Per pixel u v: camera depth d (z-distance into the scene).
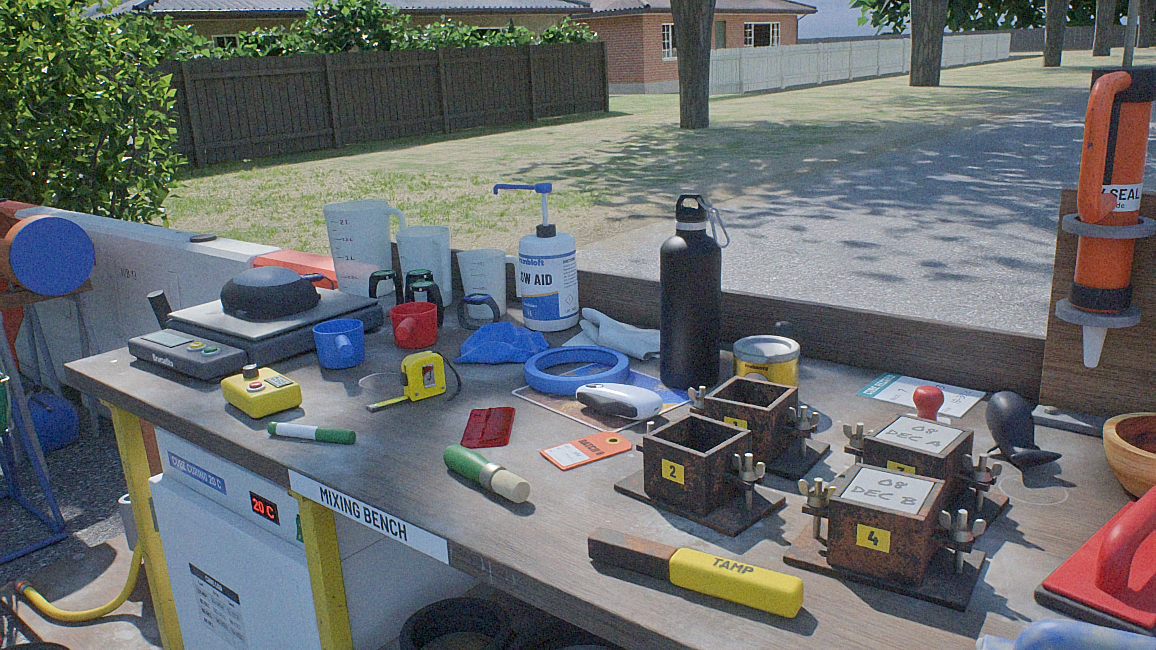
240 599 1.484
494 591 1.475
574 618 0.848
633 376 1.385
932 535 0.821
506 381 1.396
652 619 0.797
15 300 3.002
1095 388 1.128
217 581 1.527
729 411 1.072
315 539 1.231
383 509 1.019
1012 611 0.779
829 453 1.098
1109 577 0.761
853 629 0.769
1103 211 0.928
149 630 2.191
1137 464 0.923
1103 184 0.948
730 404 1.068
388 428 1.241
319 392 1.390
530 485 1.057
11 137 5.974
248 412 1.287
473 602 1.363
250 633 1.494
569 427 1.214
